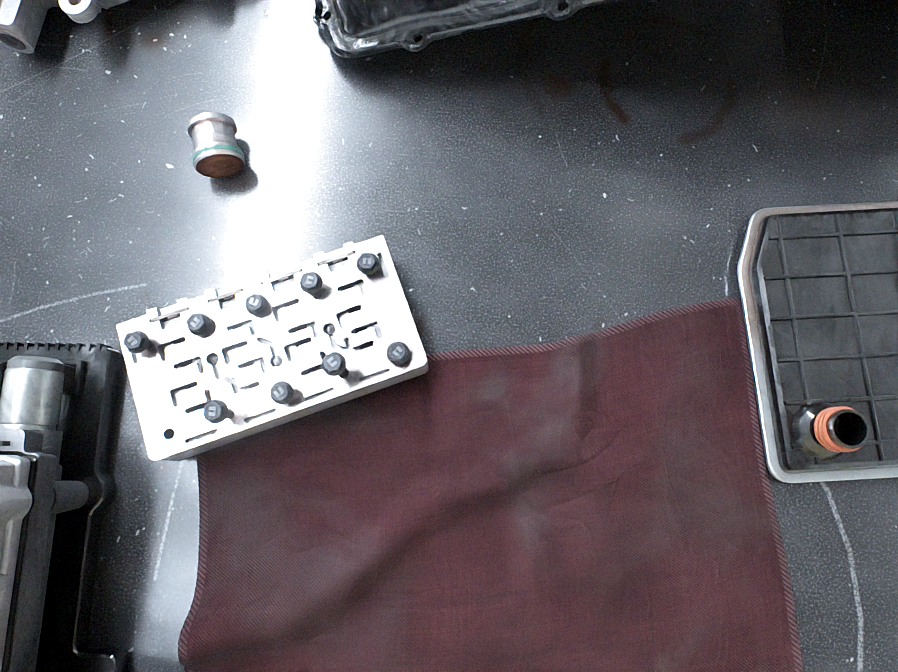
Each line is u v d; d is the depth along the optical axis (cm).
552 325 38.7
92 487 35.0
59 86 42.1
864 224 38.0
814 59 42.4
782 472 35.9
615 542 36.1
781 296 37.1
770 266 37.5
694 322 38.6
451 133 41.3
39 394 32.6
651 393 37.8
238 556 36.0
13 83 42.1
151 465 37.1
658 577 35.7
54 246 39.8
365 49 39.6
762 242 37.9
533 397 37.7
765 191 40.5
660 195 40.4
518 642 34.7
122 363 38.3
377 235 39.9
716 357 38.2
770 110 41.6
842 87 42.0
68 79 42.2
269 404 34.7
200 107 41.8
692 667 34.8
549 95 41.9
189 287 39.3
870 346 36.5
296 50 42.6
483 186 40.6
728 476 36.8
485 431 37.4
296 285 36.1
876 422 35.4
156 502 36.7
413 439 37.3
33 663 31.1
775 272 37.4
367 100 41.8
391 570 35.4
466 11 37.2
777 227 37.8
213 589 35.5
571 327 38.7
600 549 35.9
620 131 41.3
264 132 41.4
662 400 37.7
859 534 36.3
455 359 38.2
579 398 37.0
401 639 35.0
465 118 41.6
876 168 40.8
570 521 36.3
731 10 43.1
